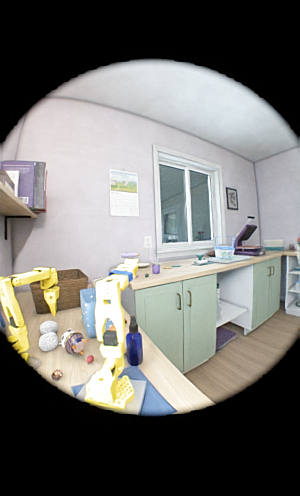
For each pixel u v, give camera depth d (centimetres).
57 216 118.0
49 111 113.1
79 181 126.4
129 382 30.8
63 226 120.0
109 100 130.9
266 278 161.0
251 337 149.5
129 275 42.9
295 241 210.5
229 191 219.9
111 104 136.2
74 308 79.1
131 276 44.2
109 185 138.6
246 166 250.0
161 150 165.5
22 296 93.7
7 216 90.6
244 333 155.5
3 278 36.8
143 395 29.1
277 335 142.9
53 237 116.3
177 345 100.5
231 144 209.7
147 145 158.5
